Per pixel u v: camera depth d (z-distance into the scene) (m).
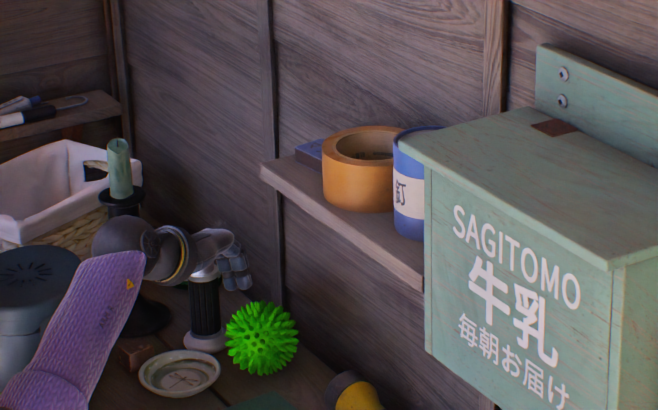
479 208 1.278
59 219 1.985
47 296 1.738
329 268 1.859
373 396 1.736
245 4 1.879
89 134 2.330
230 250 1.791
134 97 2.283
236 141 2.012
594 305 1.172
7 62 2.221
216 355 1.907
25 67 2.238
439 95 1.549
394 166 1.456
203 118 2.087
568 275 1.191
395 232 1.480
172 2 2.080
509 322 1.280
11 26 2.208
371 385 1.750
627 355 1.165
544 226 1.165
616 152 1.284
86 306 1.544
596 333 1.179
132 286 1.588
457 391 1.661
